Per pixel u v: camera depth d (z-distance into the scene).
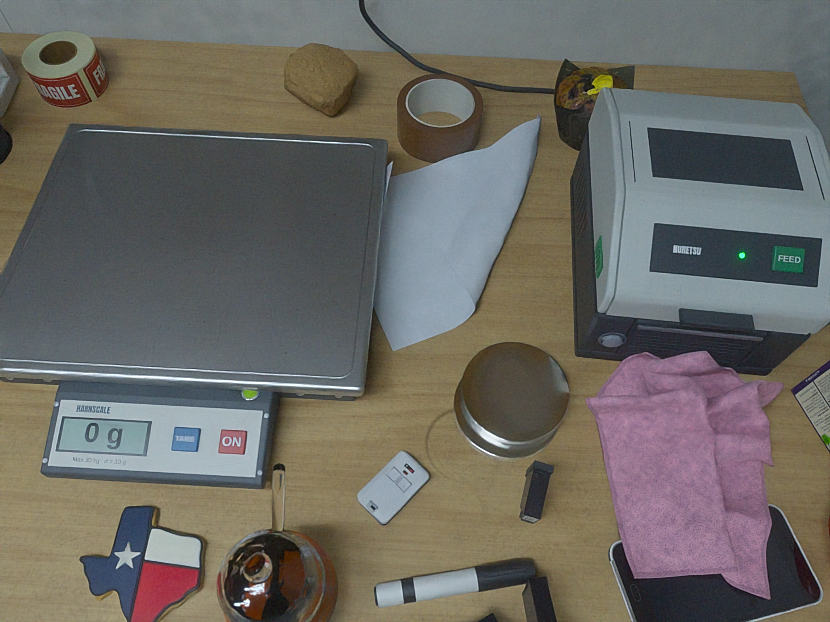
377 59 0.859
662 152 0.555
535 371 0.609
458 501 0.565
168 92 0.819
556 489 0.572
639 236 0.533
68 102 0.791
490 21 0.828
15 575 0.528
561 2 0.800
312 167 0.683
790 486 0.578
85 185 0.664
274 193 0.663
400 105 0.748
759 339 0.563
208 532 0.548
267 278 0.610
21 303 0.591
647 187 0.536
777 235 0.527
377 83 0.836
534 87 0.828
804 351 0.648
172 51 0.859
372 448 0.588
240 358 0.567
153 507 0.549
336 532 0.550
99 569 0.523
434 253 0.699
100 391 0.568
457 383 0.623
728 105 0.605
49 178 0.668
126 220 0.642
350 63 0.770
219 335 0.578
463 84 0.768
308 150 0.695
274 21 0.844
